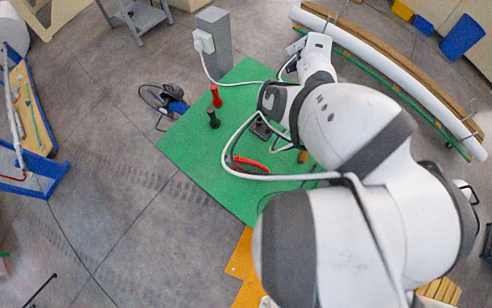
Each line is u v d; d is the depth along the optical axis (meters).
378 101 0.138
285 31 2.087
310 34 0.427
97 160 1.514
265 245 0.126
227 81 0.830
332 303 0.100
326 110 0.170
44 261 1.132
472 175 1.482
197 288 1.193
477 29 1.449
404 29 2.325
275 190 0.671
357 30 1.783
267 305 0.495
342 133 0.147
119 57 1.959
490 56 1.740
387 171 0.137
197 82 1.798
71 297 1.050
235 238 1.333
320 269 0.107
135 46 2.016
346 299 0.099
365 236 0.107
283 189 0.673
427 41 2.284
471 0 1.431
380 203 0.119
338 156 0.154
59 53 2.095
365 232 0.108
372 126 0.135
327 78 0.357
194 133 0.742
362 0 2.379
